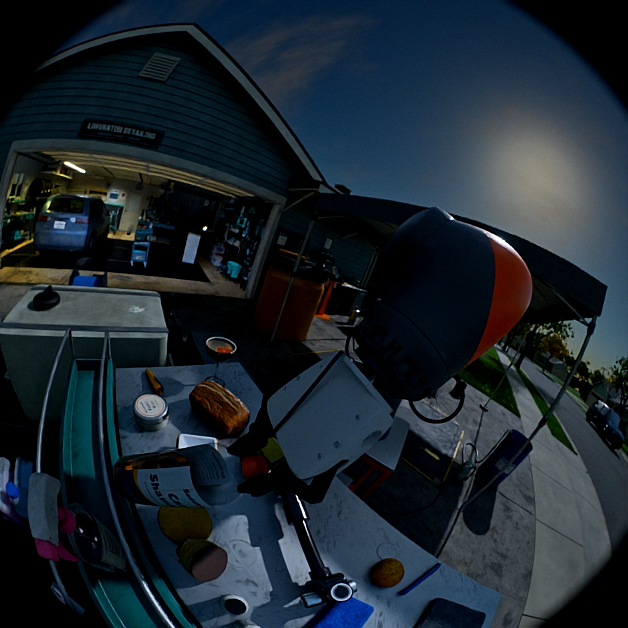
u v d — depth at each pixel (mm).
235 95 2271
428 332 154
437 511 1176
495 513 1090
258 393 711
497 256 142
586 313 852
